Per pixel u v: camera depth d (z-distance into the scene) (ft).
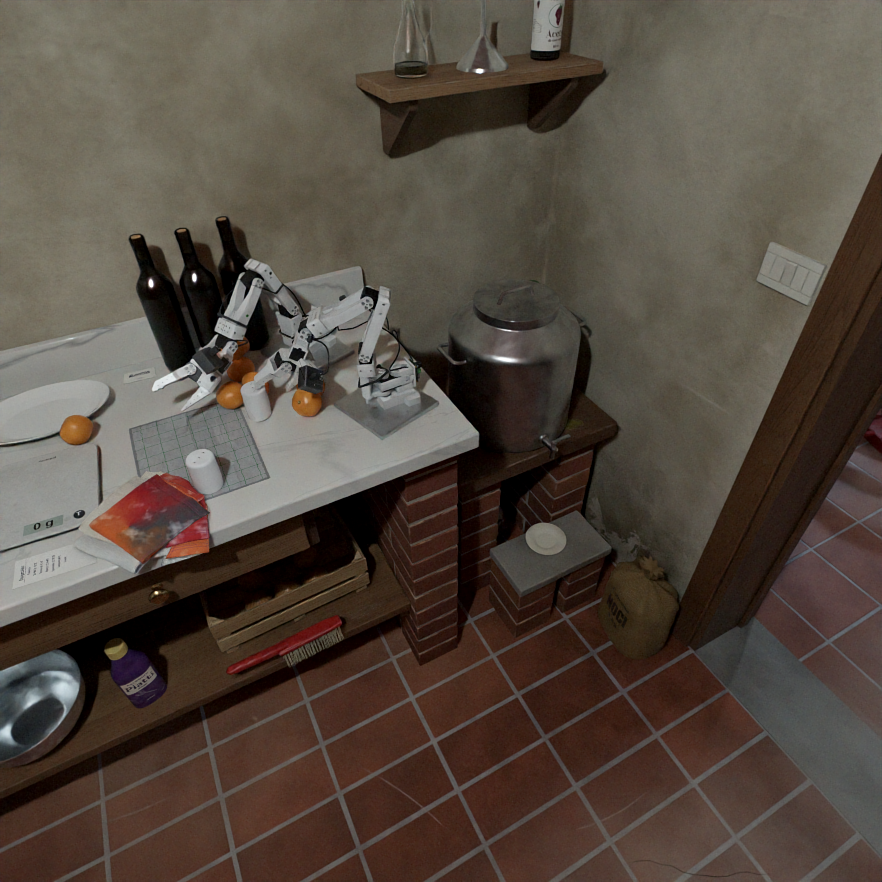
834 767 5.022
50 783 5.034
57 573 3.068
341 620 5.046
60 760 4.243
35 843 4.708
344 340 4.705
